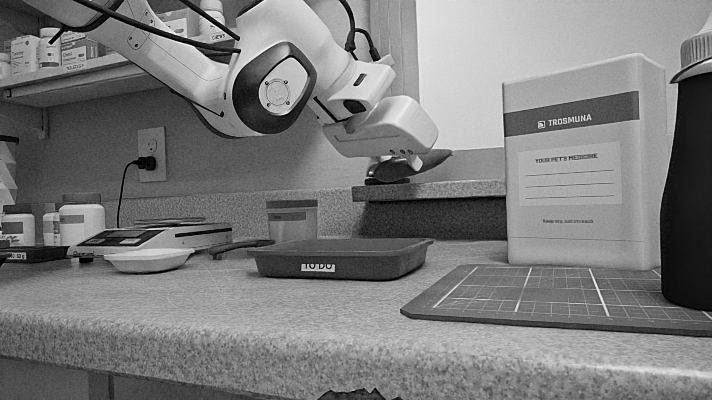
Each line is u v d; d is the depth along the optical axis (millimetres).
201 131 1083
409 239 541
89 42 972
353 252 429
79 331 335
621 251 423
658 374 201
